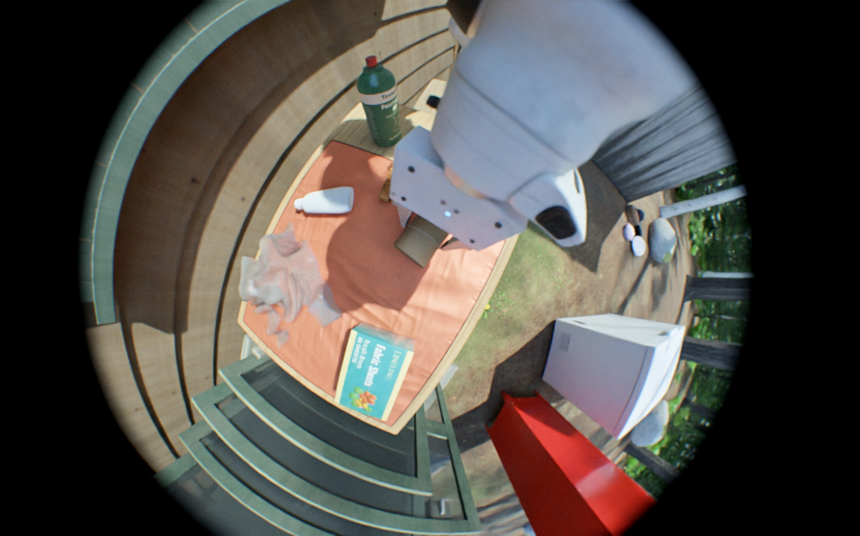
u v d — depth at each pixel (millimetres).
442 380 1046
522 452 551
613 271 1118
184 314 180
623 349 445
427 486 226
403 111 342
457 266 319
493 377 1079
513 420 785
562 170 57
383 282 318
